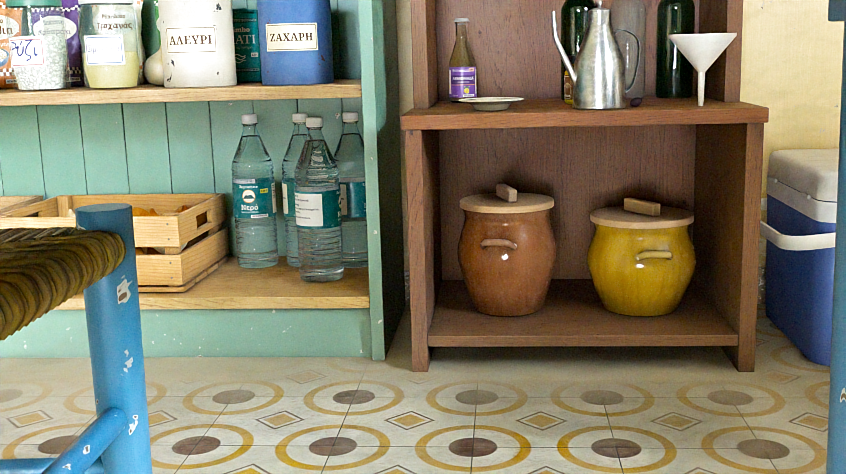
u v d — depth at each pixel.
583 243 2.074
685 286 1.783
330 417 1.515
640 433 1.418
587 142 2.032
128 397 0.654
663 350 1.797
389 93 1.899
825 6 1.973
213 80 1.775
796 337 1.790
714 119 1.585
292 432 1.459
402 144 2.095
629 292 1.760
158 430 1.482
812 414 1.473
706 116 1.585
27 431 1.492
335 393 1.620
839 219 0.712
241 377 1.712
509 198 1.783
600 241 1.789
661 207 1.870
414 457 1.358
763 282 2.084
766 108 1.575
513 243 1.736
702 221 1.954
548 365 1.730
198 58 1.759
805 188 1.710
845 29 0.688
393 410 1.537
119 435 0.656
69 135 2.127
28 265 0.531
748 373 1.660
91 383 1.702
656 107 1.649
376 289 1.758
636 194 2.045
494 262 1.761
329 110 2.072
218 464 1.353
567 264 2.085
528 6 1.988
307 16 1.736
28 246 0.584
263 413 1.539
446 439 1.417
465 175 2.065
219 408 1.566
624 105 1.650
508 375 1.684
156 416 1.539
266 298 1.783
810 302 1.699
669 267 1.736
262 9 1.751
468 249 1.793
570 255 2.081
